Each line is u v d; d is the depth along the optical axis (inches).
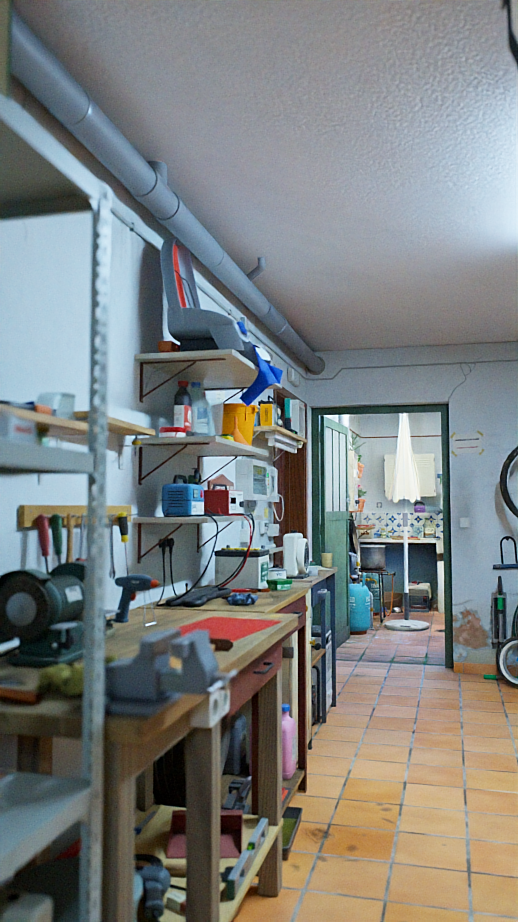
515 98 90.28
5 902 43.68
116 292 102.53
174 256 115.38
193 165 107.97
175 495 107.12
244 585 125.95
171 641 54.29
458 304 181.39
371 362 231.95
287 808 116.20
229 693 68.72
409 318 195.05
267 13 74.76
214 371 117.43
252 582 125.64
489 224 130.33
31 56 72.99
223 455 132.63
